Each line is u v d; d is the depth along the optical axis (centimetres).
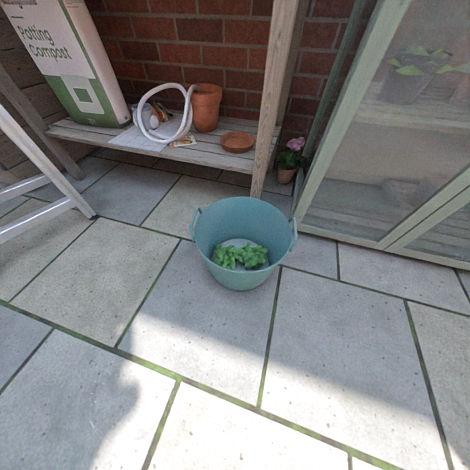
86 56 64.9
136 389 47.7
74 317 58.4
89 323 57.4
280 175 98.9
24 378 48.9
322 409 45.7
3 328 56.3
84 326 56.8
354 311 60.3
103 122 83.3
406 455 41.1
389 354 53.0
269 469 39.7
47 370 50.0
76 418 44.3
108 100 76.0
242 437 42.6
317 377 49.6
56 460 40.2
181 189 99.0
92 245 75.8
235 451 41.3
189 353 52.7
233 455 40.9
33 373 49.6
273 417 44.9
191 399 46.6
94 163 114.1
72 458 40.4
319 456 40.9
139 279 66.6
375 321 58.5
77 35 60.9
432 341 55.1
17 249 74.3
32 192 96.4
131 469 39.5
